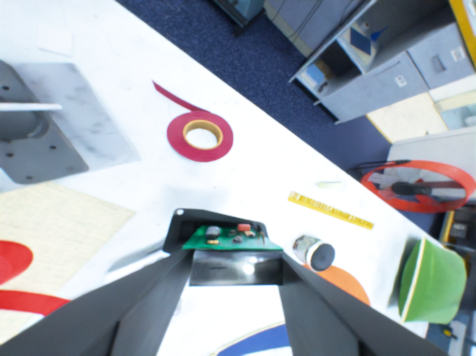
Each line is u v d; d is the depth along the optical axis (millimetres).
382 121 1945
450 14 733
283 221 331
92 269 201
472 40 690
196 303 255
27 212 177
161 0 926
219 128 239
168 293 58
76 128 186
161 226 235
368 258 460
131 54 221
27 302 168
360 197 446
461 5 619
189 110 248
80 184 197
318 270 295
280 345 318
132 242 220
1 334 169
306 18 1155
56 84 179
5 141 153
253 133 302
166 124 239
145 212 226
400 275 538
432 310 442
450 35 709
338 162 1585
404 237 553
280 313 325
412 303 453
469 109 3393
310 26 1190
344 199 416
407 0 880
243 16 968
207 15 1040
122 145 204
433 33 734
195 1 1009
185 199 249
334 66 1373
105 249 207
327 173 389
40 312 166
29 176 165
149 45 231
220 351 266
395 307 522
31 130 157
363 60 1009
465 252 2414
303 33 1252
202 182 261
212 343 265
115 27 214
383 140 1950
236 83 1123
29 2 181
